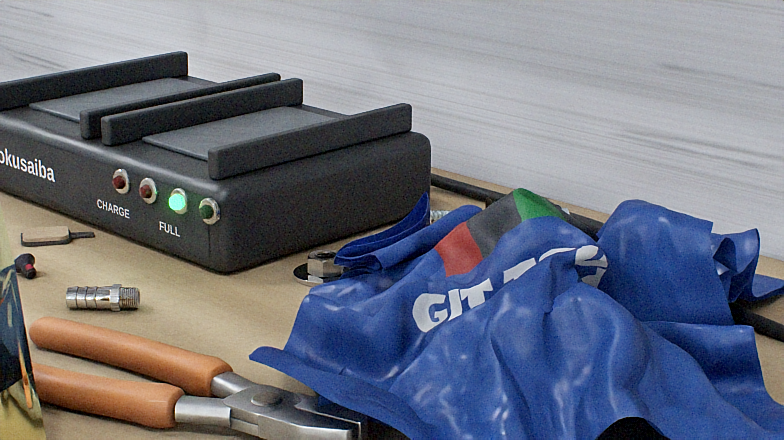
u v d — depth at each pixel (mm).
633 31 791
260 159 728
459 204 831
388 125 789
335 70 956
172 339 643
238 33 1015
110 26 1115
